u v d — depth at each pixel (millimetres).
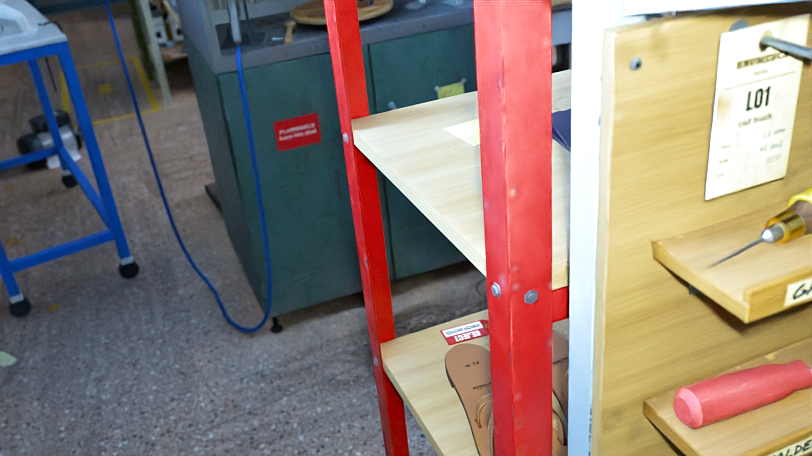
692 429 537
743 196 519
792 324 596
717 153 464
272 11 2519
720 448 520
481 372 975
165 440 2167
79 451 2160
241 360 2450
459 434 905
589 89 464
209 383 2366
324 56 2213
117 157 4023
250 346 2509
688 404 524
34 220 3464
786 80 461
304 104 2250
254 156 2226
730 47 435
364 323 2561
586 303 533
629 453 587
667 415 551
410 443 2072
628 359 543
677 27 442
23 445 2202
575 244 527
